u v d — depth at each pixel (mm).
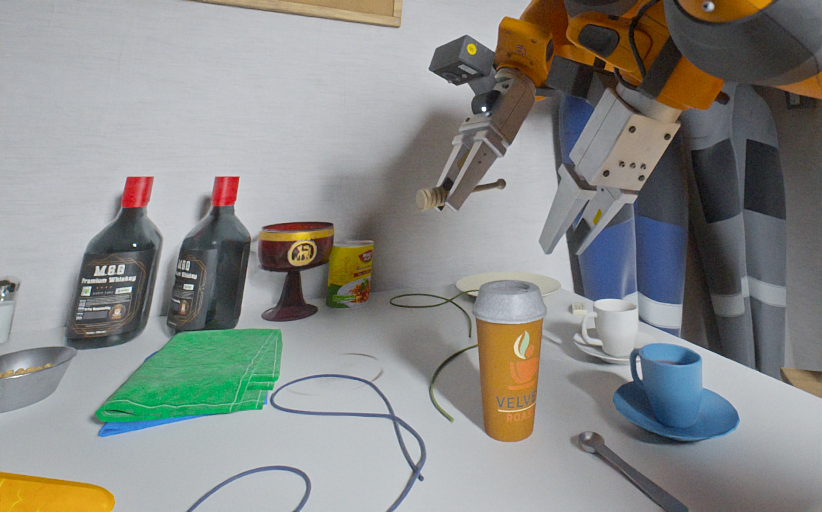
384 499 354
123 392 458
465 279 953
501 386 435
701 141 1292
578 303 828
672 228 1147
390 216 975
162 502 349
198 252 686
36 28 793
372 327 724
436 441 428
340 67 1002
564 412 480
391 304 840
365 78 1021
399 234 974
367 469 388
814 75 228
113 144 802
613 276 1048
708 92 350
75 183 768
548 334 699
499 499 355
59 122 777
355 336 686
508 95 540
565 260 1130
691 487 369
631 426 455
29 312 709
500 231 1074
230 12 933
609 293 1035
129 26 852
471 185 485
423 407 488
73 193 764
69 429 444
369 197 965
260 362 544
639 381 495
